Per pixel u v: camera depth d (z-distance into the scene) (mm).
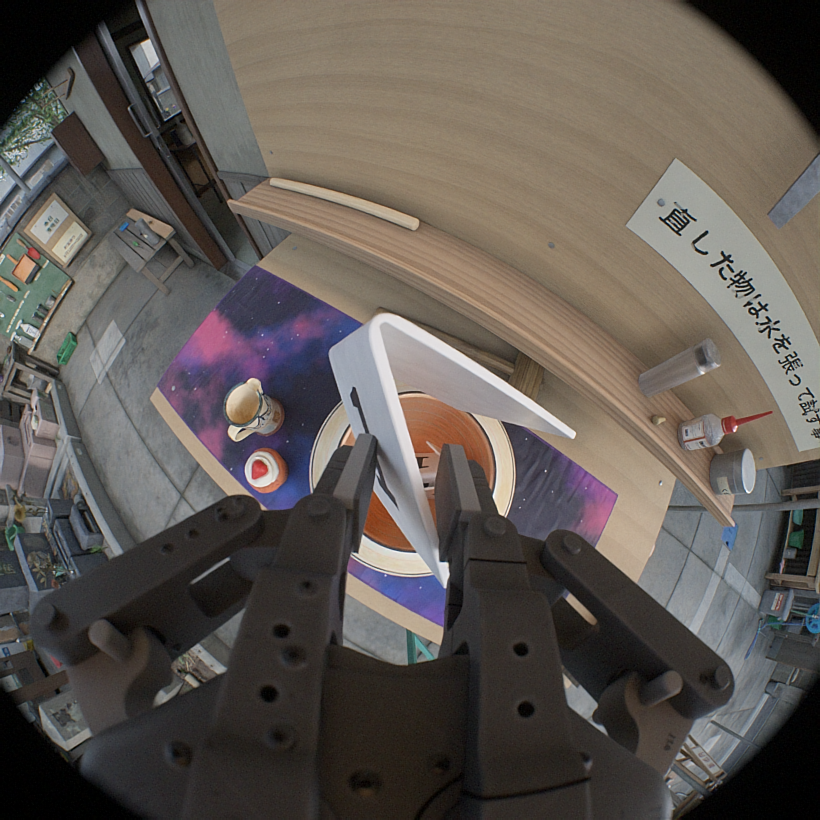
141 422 1241
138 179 776
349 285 554
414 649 790
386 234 365
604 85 84
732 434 253
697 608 957
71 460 978
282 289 550
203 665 796
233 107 279
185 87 212
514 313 332
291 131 290
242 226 755
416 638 913
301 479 448
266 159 374
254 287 552
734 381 205
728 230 105
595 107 109
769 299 105
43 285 835
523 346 322
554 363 309
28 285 676
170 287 1516
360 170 330
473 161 239
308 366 502
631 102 83
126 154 547
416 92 178
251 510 51
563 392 504
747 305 134
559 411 493
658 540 1133
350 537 63
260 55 143
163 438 1224
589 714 796
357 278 560
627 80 67
